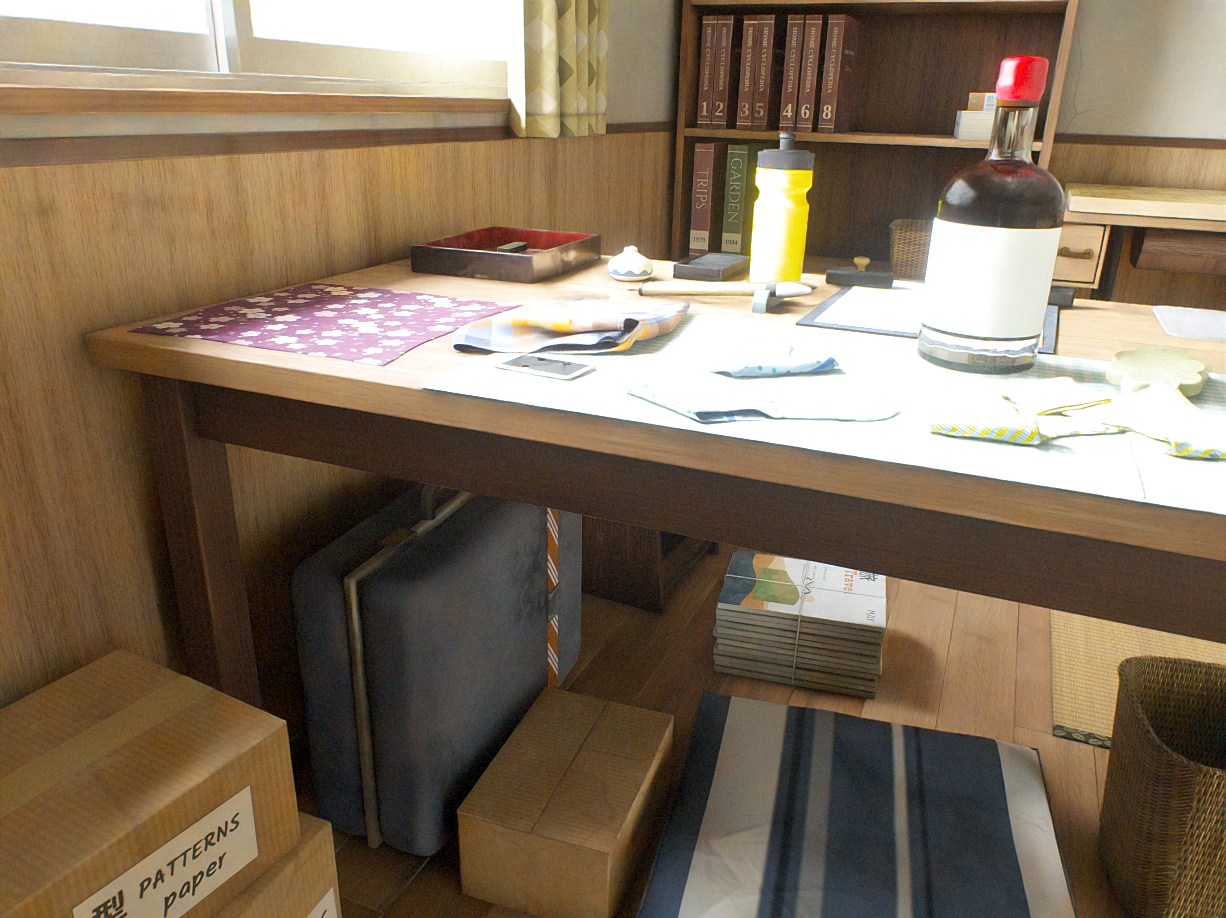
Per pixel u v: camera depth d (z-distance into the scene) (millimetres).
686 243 2519
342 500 1395
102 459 999
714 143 2476
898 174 2466
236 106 1063
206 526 1013
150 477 1062
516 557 1284
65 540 974
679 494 780
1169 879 1125
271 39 1230
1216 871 1098
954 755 1284
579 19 1691
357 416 888
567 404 754
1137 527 606
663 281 1289
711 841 1118
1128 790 1175
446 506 1265
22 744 850
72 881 719
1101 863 1270
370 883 1205
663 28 2251
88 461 984
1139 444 699
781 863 1085
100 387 983
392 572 1090
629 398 773
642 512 800
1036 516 629
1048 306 1179
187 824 809
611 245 2170
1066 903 1058
